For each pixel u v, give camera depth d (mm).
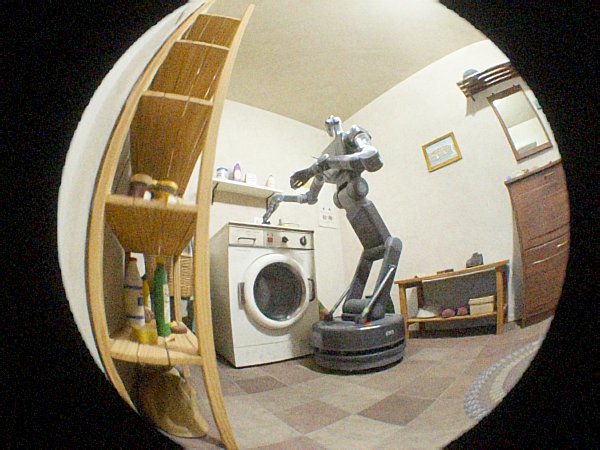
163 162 828
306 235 1650
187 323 1574
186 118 619
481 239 1474
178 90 808
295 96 2359
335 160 1226
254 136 2365
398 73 2015
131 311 621
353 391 815
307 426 550
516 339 771
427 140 1908
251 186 1988
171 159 871
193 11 611
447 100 1714
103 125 323
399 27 1413
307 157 2728
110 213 452
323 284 2421
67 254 209
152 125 602
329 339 1095
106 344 293
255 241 1419
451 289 1630
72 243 243
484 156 1465
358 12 1300
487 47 1164
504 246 1309
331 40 1639
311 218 2541
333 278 2515
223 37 834
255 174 2140
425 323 1765
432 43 1522
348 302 1377
